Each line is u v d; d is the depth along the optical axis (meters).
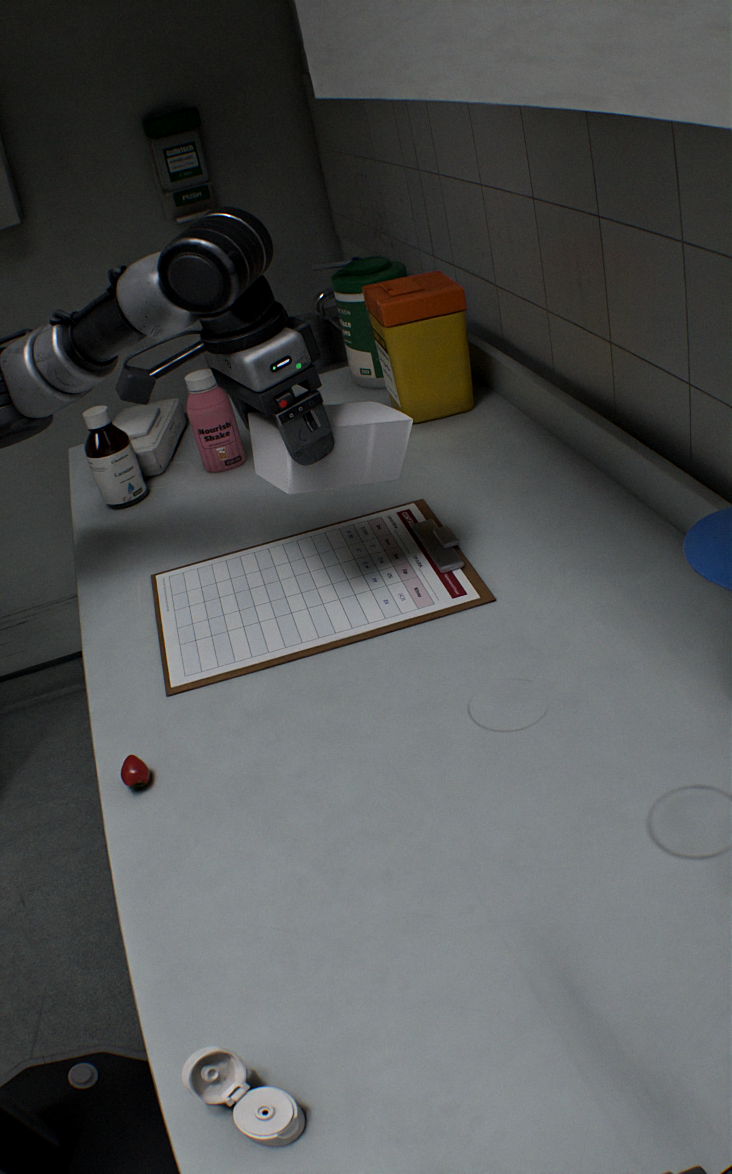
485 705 0.746
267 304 0.700
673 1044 0.460
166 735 0.777
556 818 0.631
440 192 1.291
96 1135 1.006
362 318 1.294
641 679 0.738
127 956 0.580
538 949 0.540
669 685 0.726
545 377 1.200
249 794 0.702
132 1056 1.126
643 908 0.551
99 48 1.585
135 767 0.715
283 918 0.594
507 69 0.372
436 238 1.379
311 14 0.601
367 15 0.500
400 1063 0.484
